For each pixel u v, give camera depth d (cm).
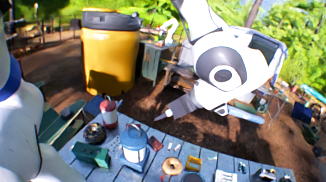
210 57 19.0
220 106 30.9
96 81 149.3
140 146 36.6
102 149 38.6
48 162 14.0
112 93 171.0
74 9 510.6
